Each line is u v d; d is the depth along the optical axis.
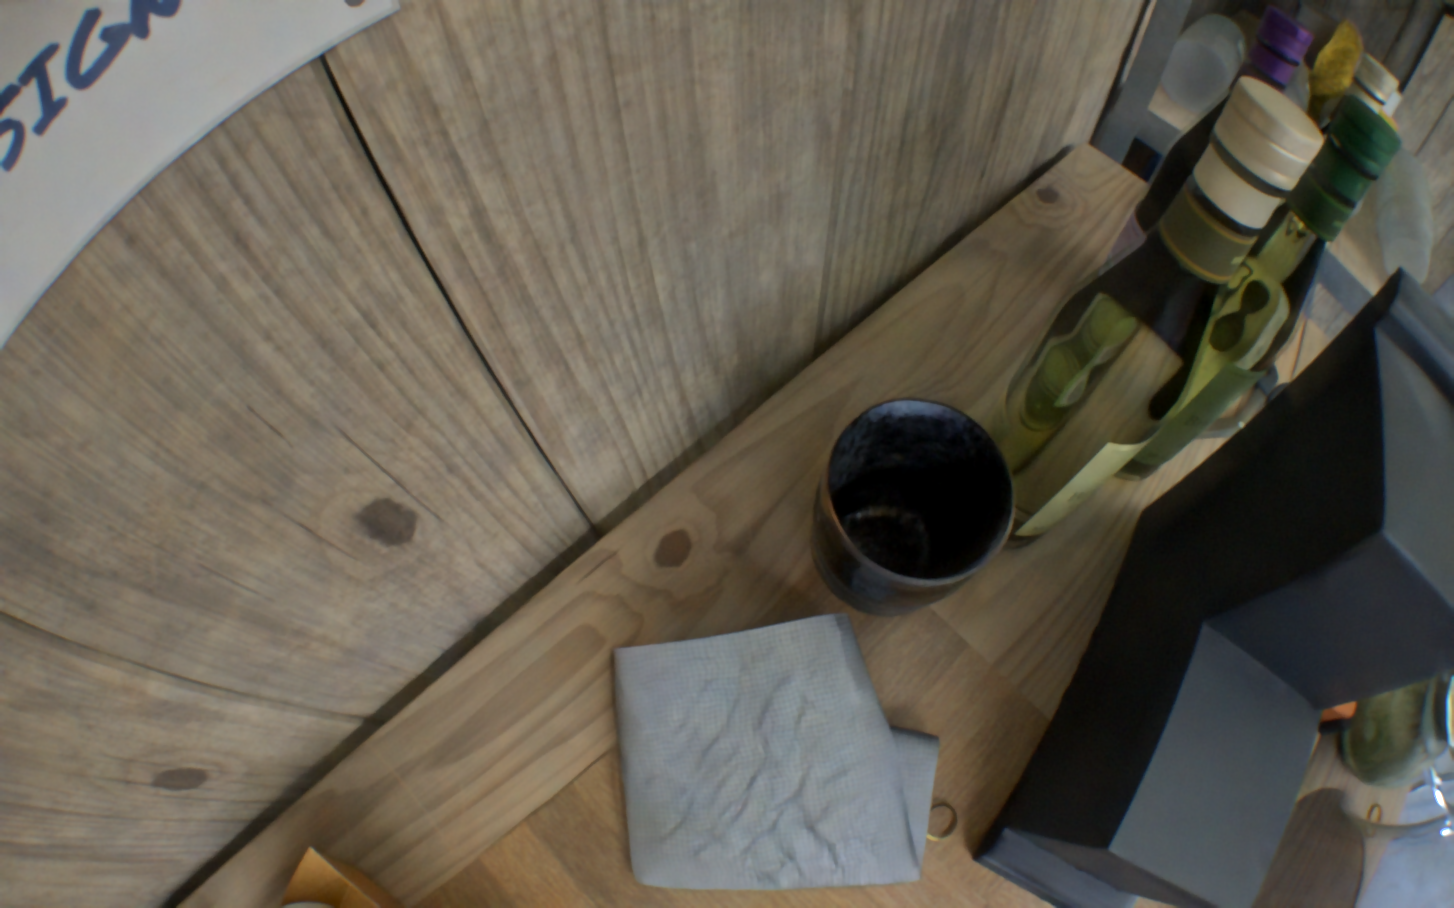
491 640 0.303
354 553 0.208
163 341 0.101
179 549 0.136
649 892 0.241
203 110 0.078
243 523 0.154
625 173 0.189
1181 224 0.142
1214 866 0.138
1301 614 0.142
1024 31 0.307
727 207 0.241
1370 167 0.124
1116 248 0.347
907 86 0.266
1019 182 0.497
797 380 0.375
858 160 0.285
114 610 0.120
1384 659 0.119
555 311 0.211
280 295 0.124
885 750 0.246
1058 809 0.201
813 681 0.249
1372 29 0.594
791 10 0.181
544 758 0.274
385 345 0.163
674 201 0.216
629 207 0.202
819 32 0.199
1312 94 0.521
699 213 0.231
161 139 0.073
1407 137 0.675
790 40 0.193
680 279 0.253
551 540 0.323
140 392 0.102
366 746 0.271
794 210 0.278
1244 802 0.148
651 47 0.157
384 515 0.209
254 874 0.224
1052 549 0.320
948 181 0.382
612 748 0.277
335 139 0.110
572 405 0.258
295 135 0.101
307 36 0.085
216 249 0.101
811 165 0.261
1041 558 0.318
